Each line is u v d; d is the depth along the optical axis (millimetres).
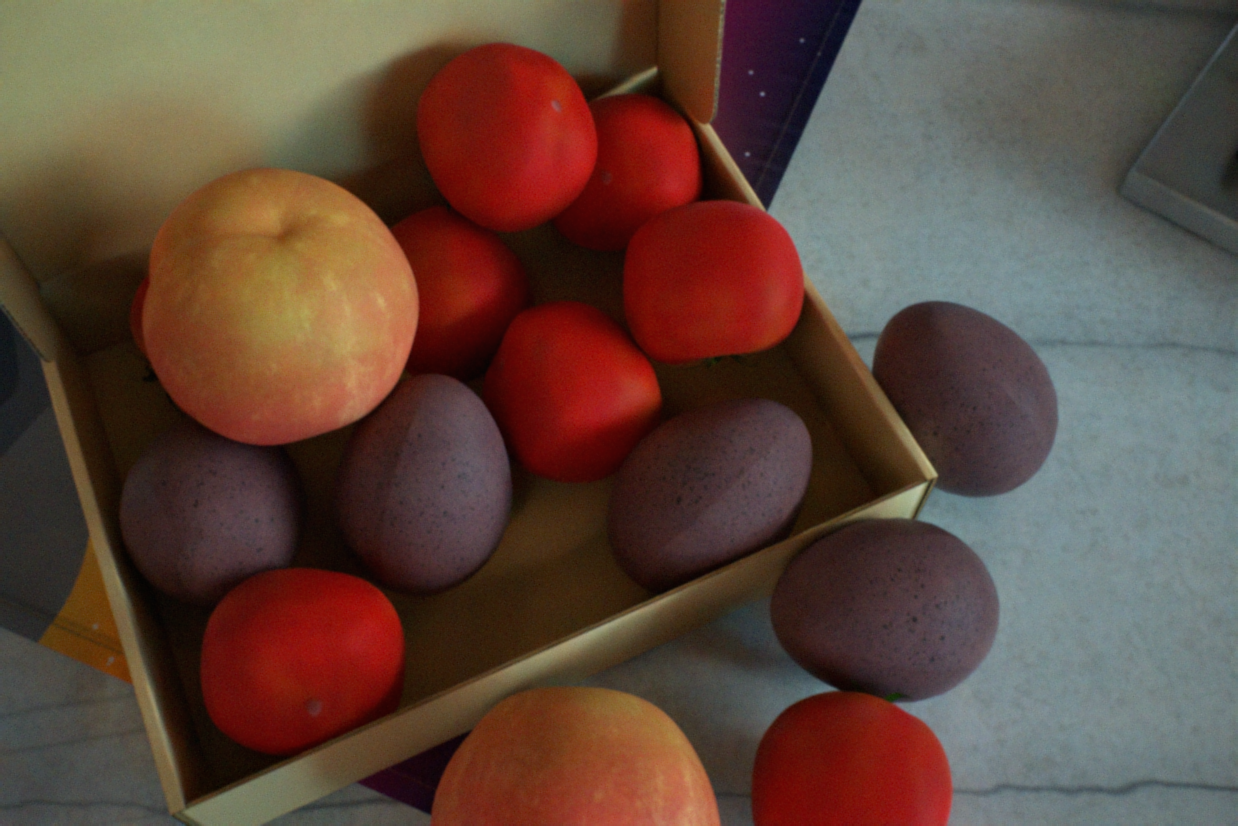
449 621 432
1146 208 520
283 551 404
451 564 402
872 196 523
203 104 411
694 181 468
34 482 460
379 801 407
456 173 419
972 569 389
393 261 380
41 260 435
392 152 466
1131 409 475
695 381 478
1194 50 562
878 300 499
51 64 375
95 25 370
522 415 416
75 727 419
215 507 387
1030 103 547
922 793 350
